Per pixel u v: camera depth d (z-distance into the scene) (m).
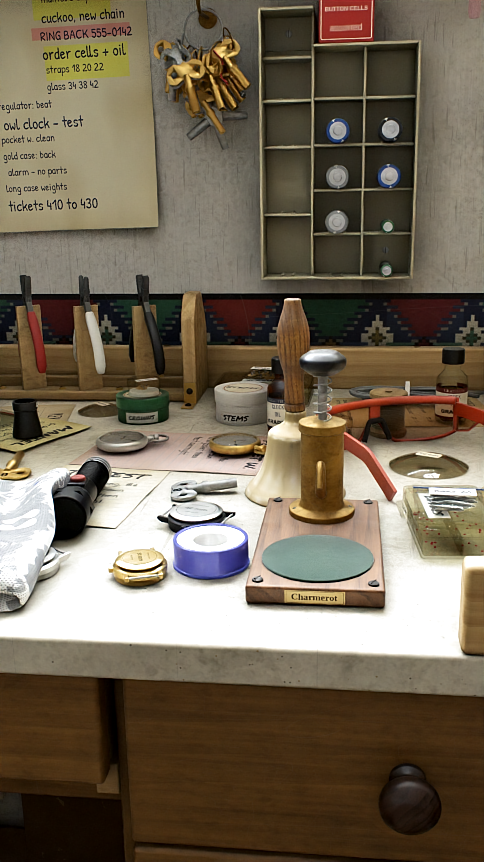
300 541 0.577
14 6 1.013
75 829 1.311
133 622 0.502
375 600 0.511
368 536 0.588
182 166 1.042
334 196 1.028
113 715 0.540
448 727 0.479
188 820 0.516
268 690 0.486
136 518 0.660
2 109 1.047
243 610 0.514
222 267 1.070
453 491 0.604
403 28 0.973
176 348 1.075
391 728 0.483
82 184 1.059
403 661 0.465
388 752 0.488
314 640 0.479
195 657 0.478
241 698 0.489
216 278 1.075
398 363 1.048
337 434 0.602
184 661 0.480
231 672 0.478
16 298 1.111
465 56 0.974
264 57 0.964
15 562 0.529
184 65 0.943
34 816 1.313
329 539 0.580
